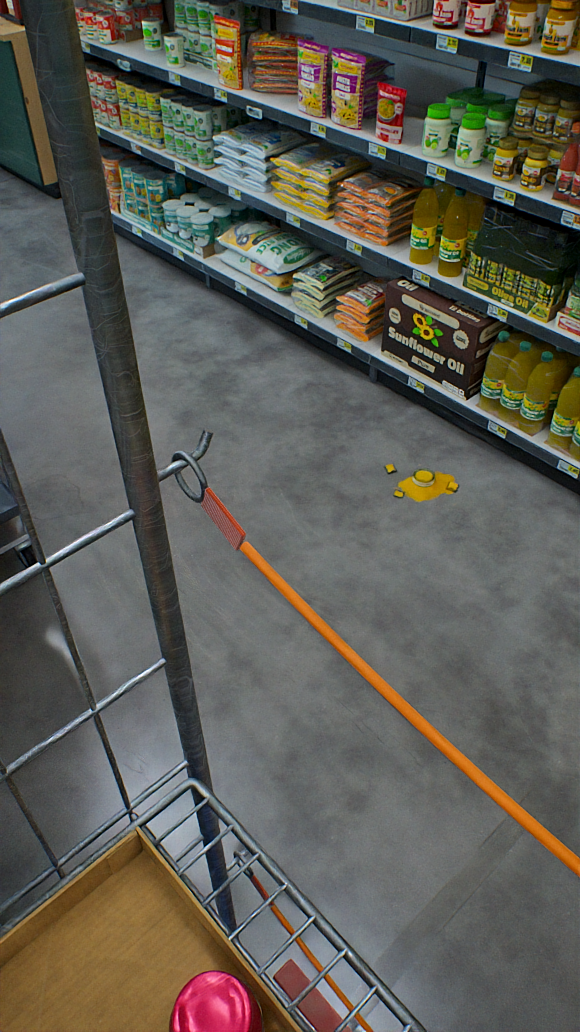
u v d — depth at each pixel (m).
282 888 0.757
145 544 0.605
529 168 2.166
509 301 2.410
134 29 3.373
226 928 0.737
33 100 3.898
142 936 0.724
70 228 0.433
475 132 2.259
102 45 3.350
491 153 2.345
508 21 2.019
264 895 1.097
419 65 2.662
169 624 0.675
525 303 2.370
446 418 2.805
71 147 0.397
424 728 0.497
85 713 0.676
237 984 0.593
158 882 0.758
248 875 1.115
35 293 0.434
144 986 0.695
